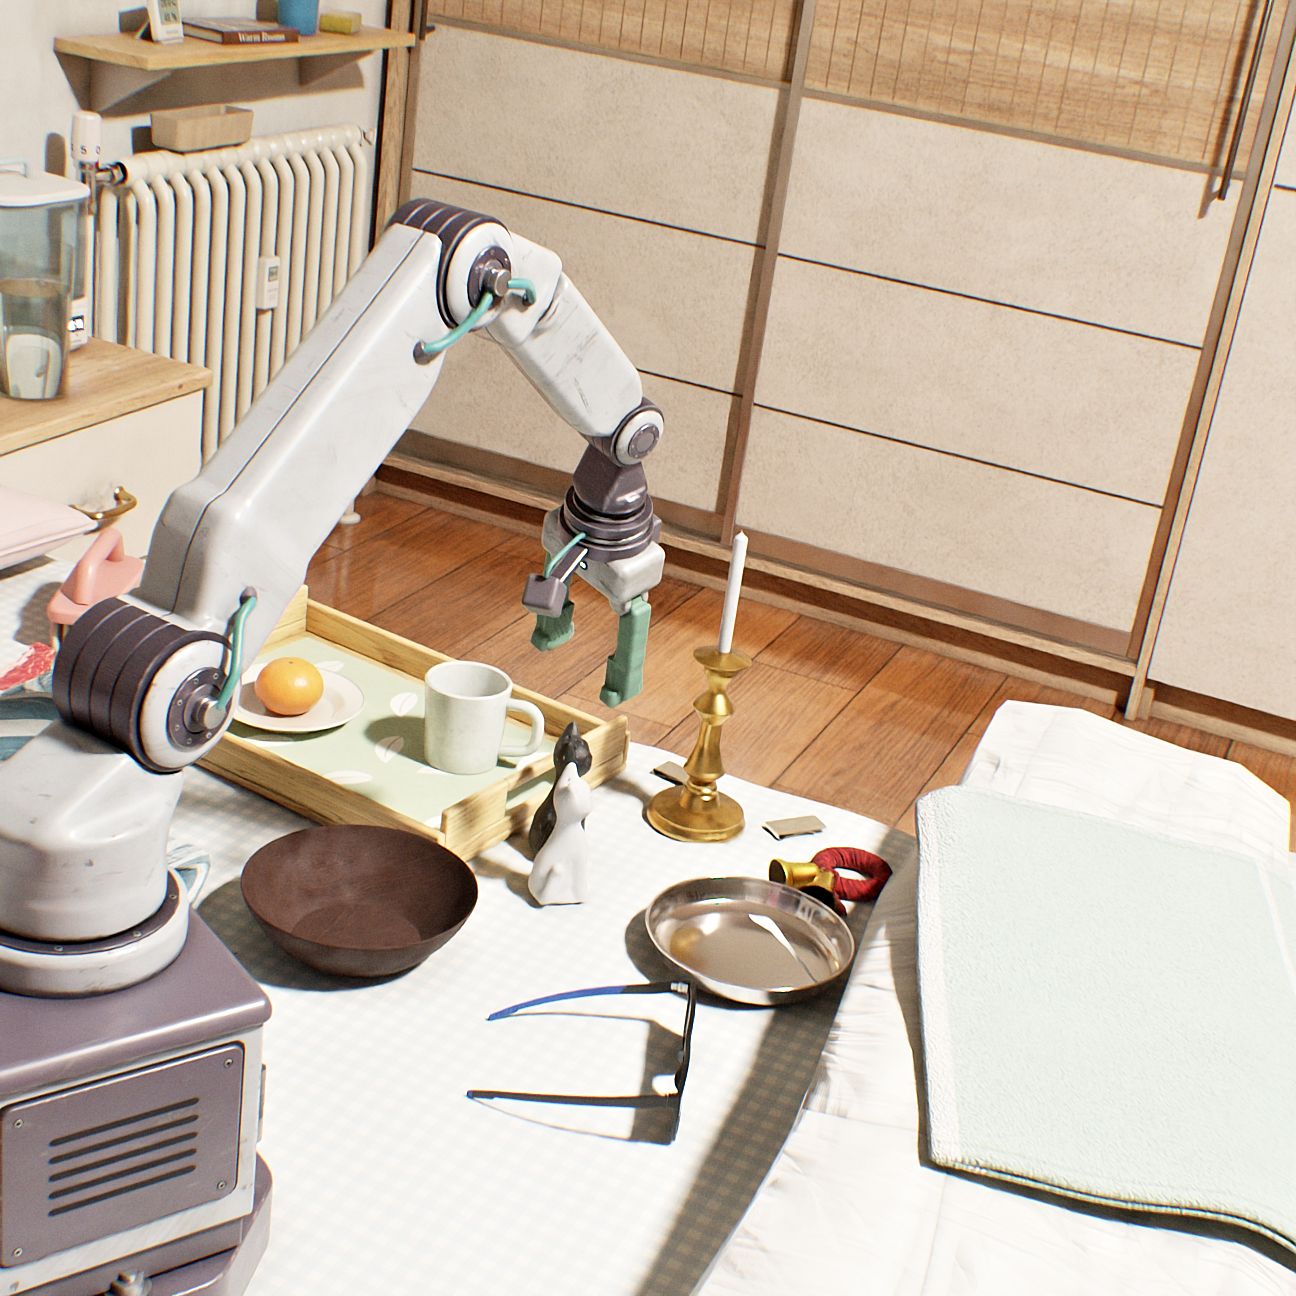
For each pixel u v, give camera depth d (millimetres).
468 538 3776
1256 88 2997
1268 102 2993
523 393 3738
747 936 1547
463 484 3805
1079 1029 1242
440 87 3609
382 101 3651
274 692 1747
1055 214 3184
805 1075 1386
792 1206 1048
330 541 3666
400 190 3707
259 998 1020
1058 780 1576
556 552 1417
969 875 1369
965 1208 1070
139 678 988
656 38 3405
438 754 1715
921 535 3457
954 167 3229
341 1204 1201
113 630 1009
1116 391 3233
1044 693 3445
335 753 1726
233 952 1440
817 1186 1068
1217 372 3139
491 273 1104
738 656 1656
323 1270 1149
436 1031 1382
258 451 1038
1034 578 3394
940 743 3196
